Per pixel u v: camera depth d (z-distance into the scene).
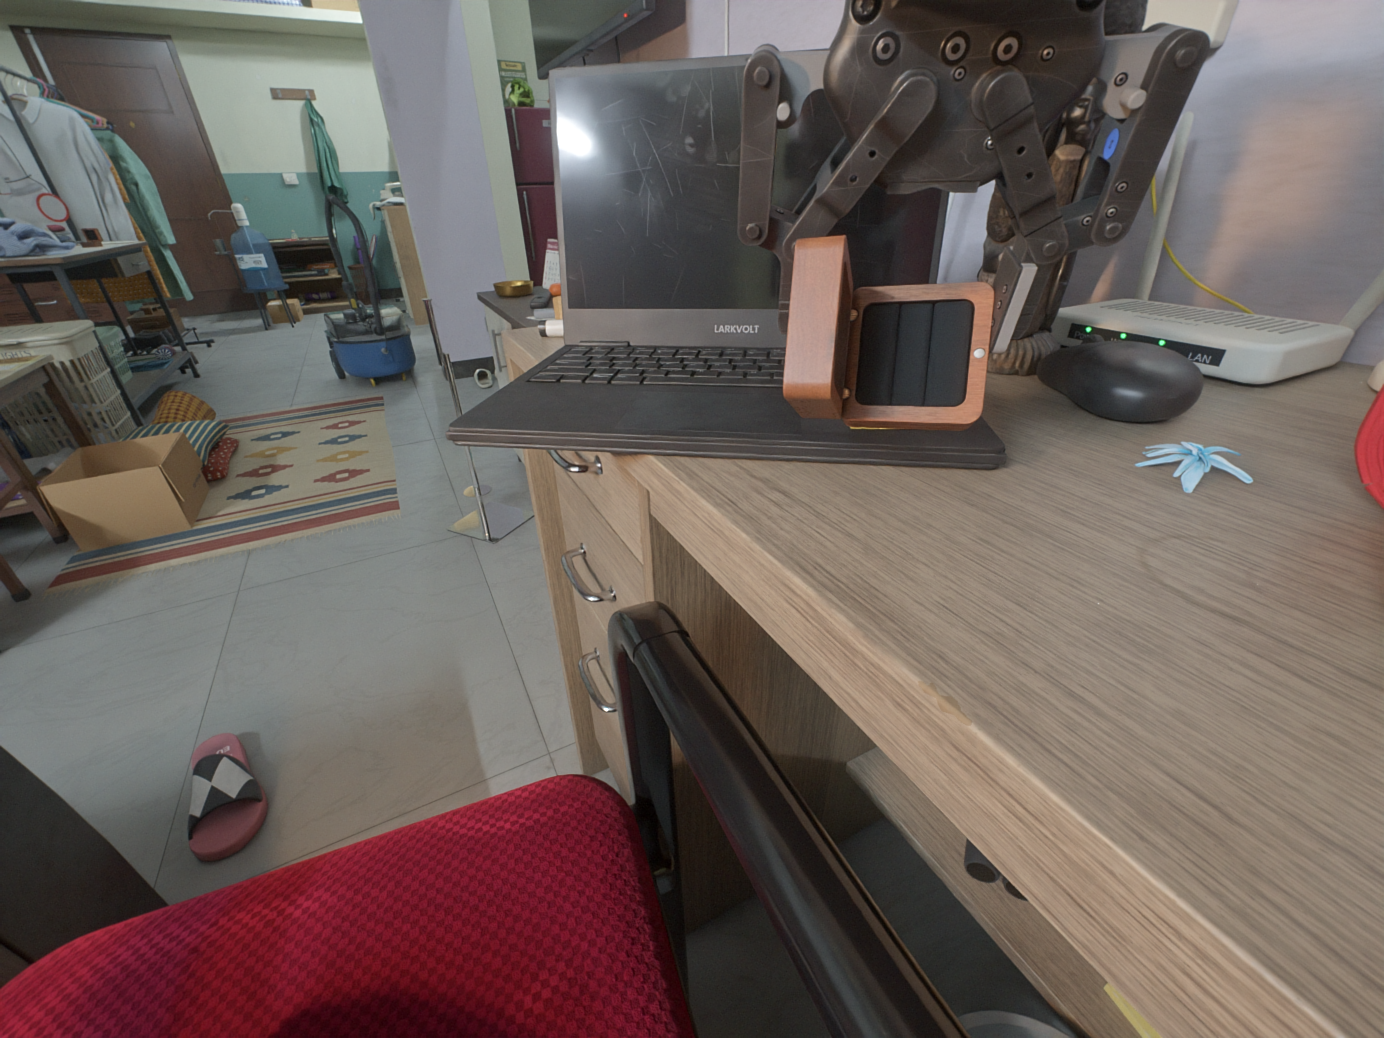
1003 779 0.148
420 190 2.791
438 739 1.078
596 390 0.382
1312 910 0.113
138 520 1.729
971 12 0.168
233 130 4.951
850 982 0.182
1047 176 0.189
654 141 0.435
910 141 0.193
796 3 0.848
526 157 3.039
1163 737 0.149
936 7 0.169
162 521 1.759
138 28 4.468
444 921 0.364
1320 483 0.267
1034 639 0.182
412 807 0.959
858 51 0.179
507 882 0.383
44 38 4.283
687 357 0.446
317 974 0.341
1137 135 0.182
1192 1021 0.152
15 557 1.693
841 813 0.837
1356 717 0.152
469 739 1.076
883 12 0.172
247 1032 0.318
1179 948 0.117
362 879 0.391
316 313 5.317
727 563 0.263
